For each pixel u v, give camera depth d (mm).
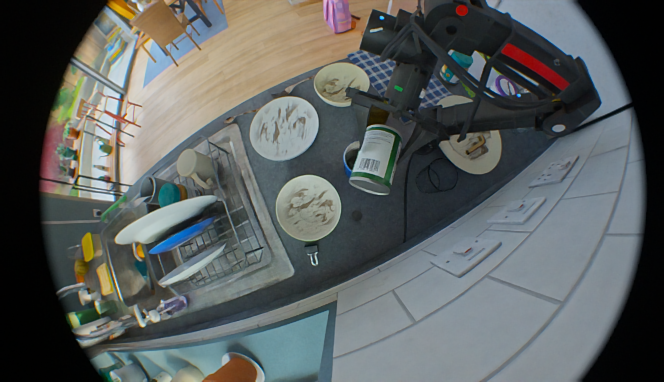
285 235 457
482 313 120
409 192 470
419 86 217
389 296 244
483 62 533
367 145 308
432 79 509
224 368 227
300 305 357
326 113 499
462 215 402
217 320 407
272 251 449
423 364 103
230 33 1658
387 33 175
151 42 1769
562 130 170
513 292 116
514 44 116
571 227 117
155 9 787
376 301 247
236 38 1637
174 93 1548
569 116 140
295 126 481
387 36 178
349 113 499
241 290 434
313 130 470
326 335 219
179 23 1156
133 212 460
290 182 408
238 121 499
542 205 202
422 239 398
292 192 437
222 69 1567
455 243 296
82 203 784
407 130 492
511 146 490
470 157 477
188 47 1655
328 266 447
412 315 176
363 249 452
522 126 232
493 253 194
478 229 290
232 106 1496
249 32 1645
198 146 486
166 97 1546
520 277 125
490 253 195
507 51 130
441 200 467
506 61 142
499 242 197
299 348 290
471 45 144
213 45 1636
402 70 212
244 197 473
